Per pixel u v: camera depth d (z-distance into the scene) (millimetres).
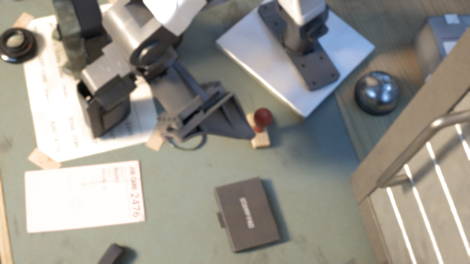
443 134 706
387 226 912
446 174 715
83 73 777
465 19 1100
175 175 1010
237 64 1107
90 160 1005
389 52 1158
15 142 1004
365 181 956
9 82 1049
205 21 1142
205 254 960
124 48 722
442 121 625
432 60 1093
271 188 1018
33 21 1105
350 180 1018
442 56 1058
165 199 991
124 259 943
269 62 1100
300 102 1072
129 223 968
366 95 1070
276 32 1117
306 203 1013
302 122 1075
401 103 1113
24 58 1057
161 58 744
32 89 1047
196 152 1031
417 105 748
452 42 1074
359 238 996
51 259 930
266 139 1034
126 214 972
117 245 932
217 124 835
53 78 1060
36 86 1051
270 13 1133
